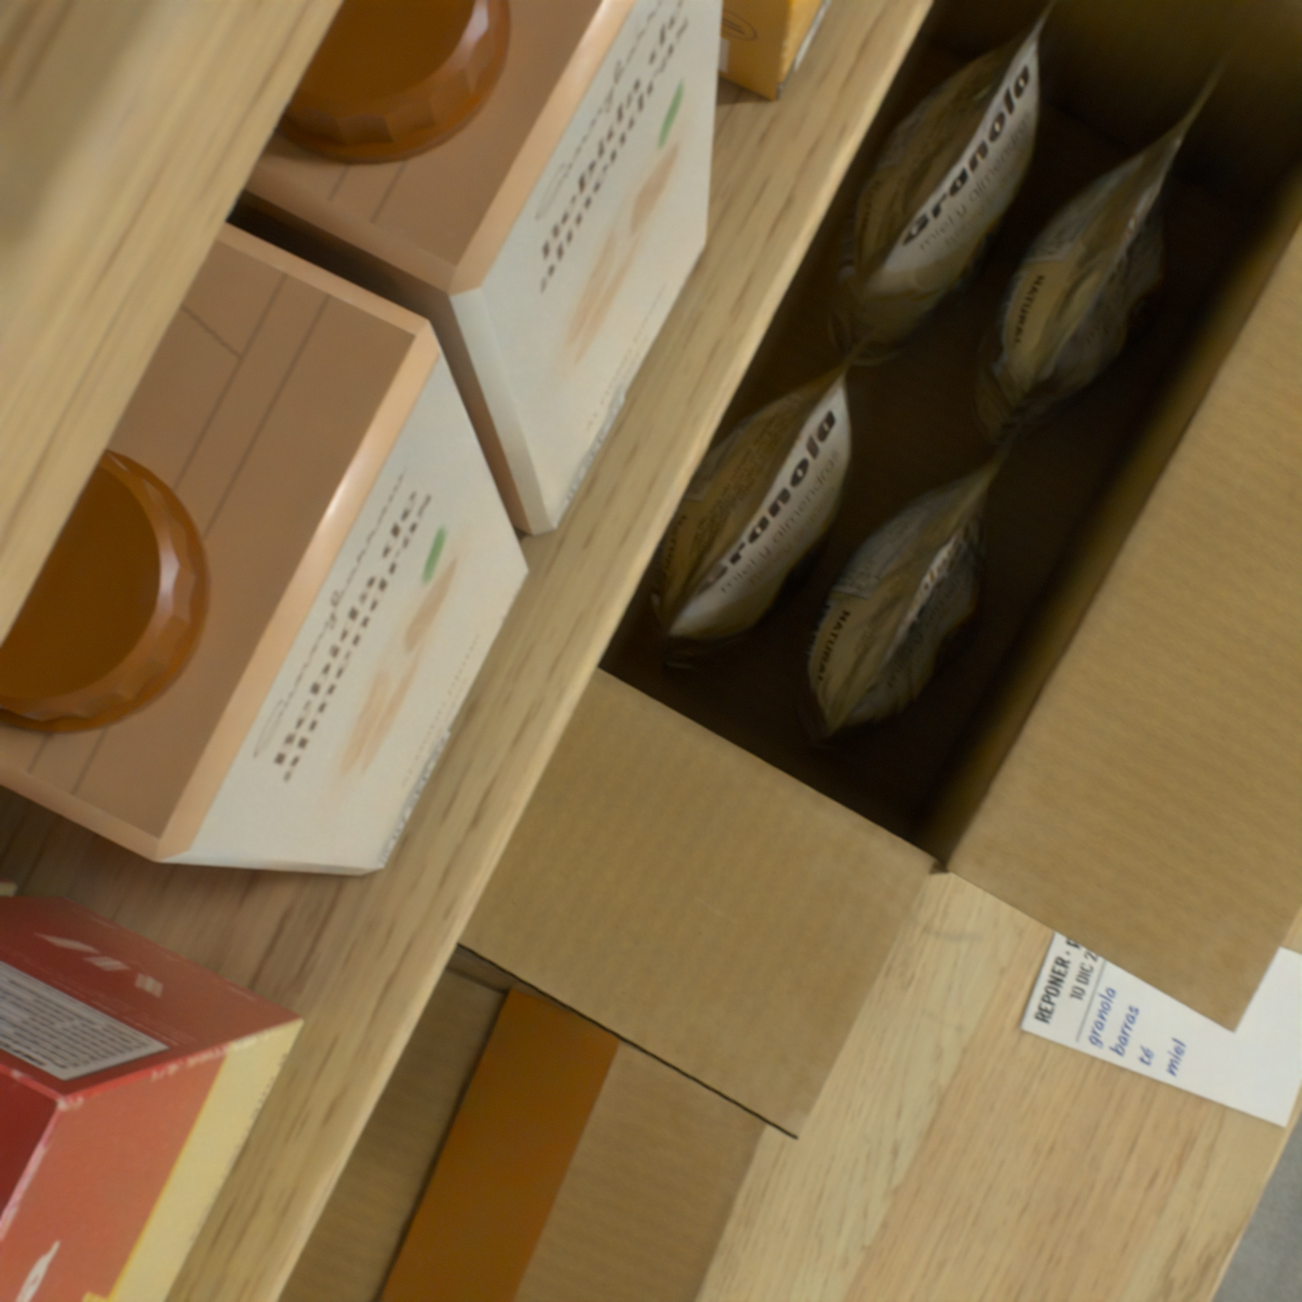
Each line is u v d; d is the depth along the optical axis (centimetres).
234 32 10.2
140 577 26.3
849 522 105.9
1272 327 84.1
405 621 35.4
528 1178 91.8
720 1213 92.0
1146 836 82.8
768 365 106.6
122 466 27.1
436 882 47.1
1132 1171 103.6
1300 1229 185.9
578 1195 92.1
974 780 87.7
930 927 104.7
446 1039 92.7
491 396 34.3
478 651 45.7
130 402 27.9
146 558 26.3
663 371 48.1
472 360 31.9
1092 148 107.5
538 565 47.7
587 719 82.3
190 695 27.6
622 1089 92.5
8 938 38.0
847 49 48.7
